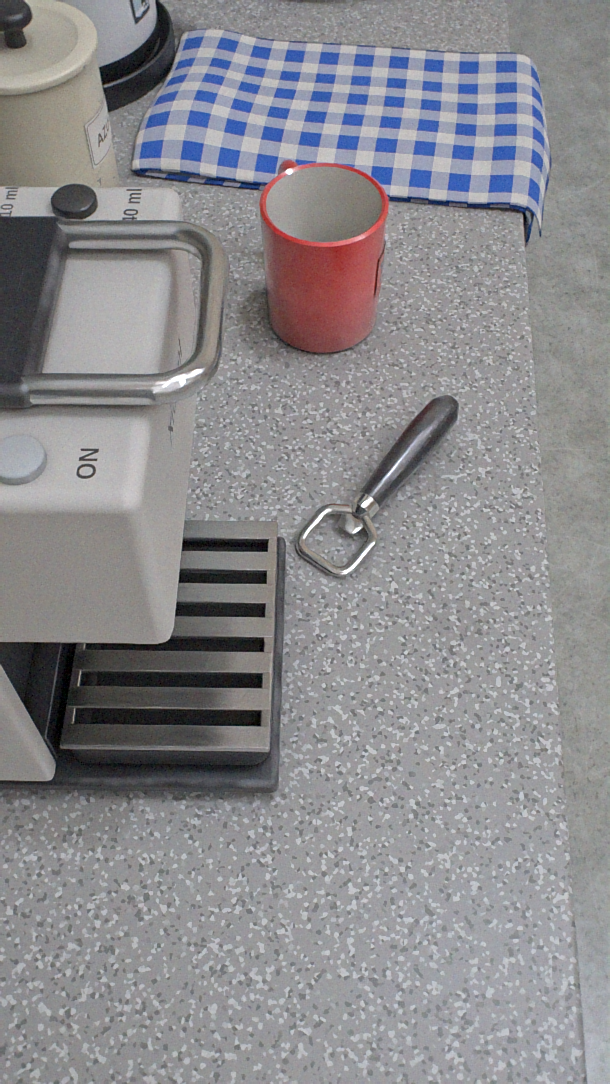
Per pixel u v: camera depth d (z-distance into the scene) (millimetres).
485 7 921
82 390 311
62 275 346
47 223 351
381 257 641
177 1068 448
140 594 343
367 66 861
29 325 324
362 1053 451
